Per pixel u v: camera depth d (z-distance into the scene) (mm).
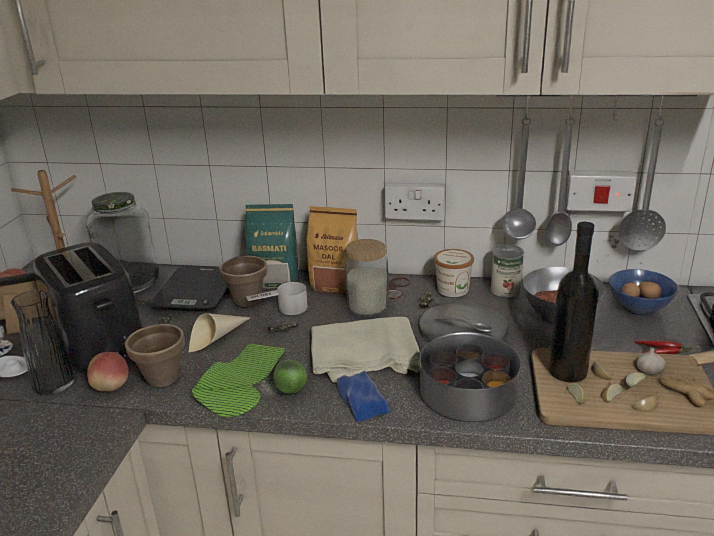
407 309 1658
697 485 1265
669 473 1263
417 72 1272
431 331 1531
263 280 1766
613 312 1613
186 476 1460
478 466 1325
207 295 1718
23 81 1423
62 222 1913
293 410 1331
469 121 1613
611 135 1577
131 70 1356
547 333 1542
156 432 1408
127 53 1347
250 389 1382
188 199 1820
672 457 1208
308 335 1570
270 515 1474
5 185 1850
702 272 1691
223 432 1379
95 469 1205
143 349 1430
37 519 1107
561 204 1608
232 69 1323
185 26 1306
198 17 1295
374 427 1282
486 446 1261
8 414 1351
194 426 1350
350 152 1692
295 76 1310
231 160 1751
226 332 1567
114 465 1244
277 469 1410
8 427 1315
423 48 1257
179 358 1409
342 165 1711
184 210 1837
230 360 1491
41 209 1905
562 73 1234
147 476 1478
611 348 1481
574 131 1586
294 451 1373
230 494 1456
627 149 1586
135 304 1487
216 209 1821
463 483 1344
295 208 1784
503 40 1229
